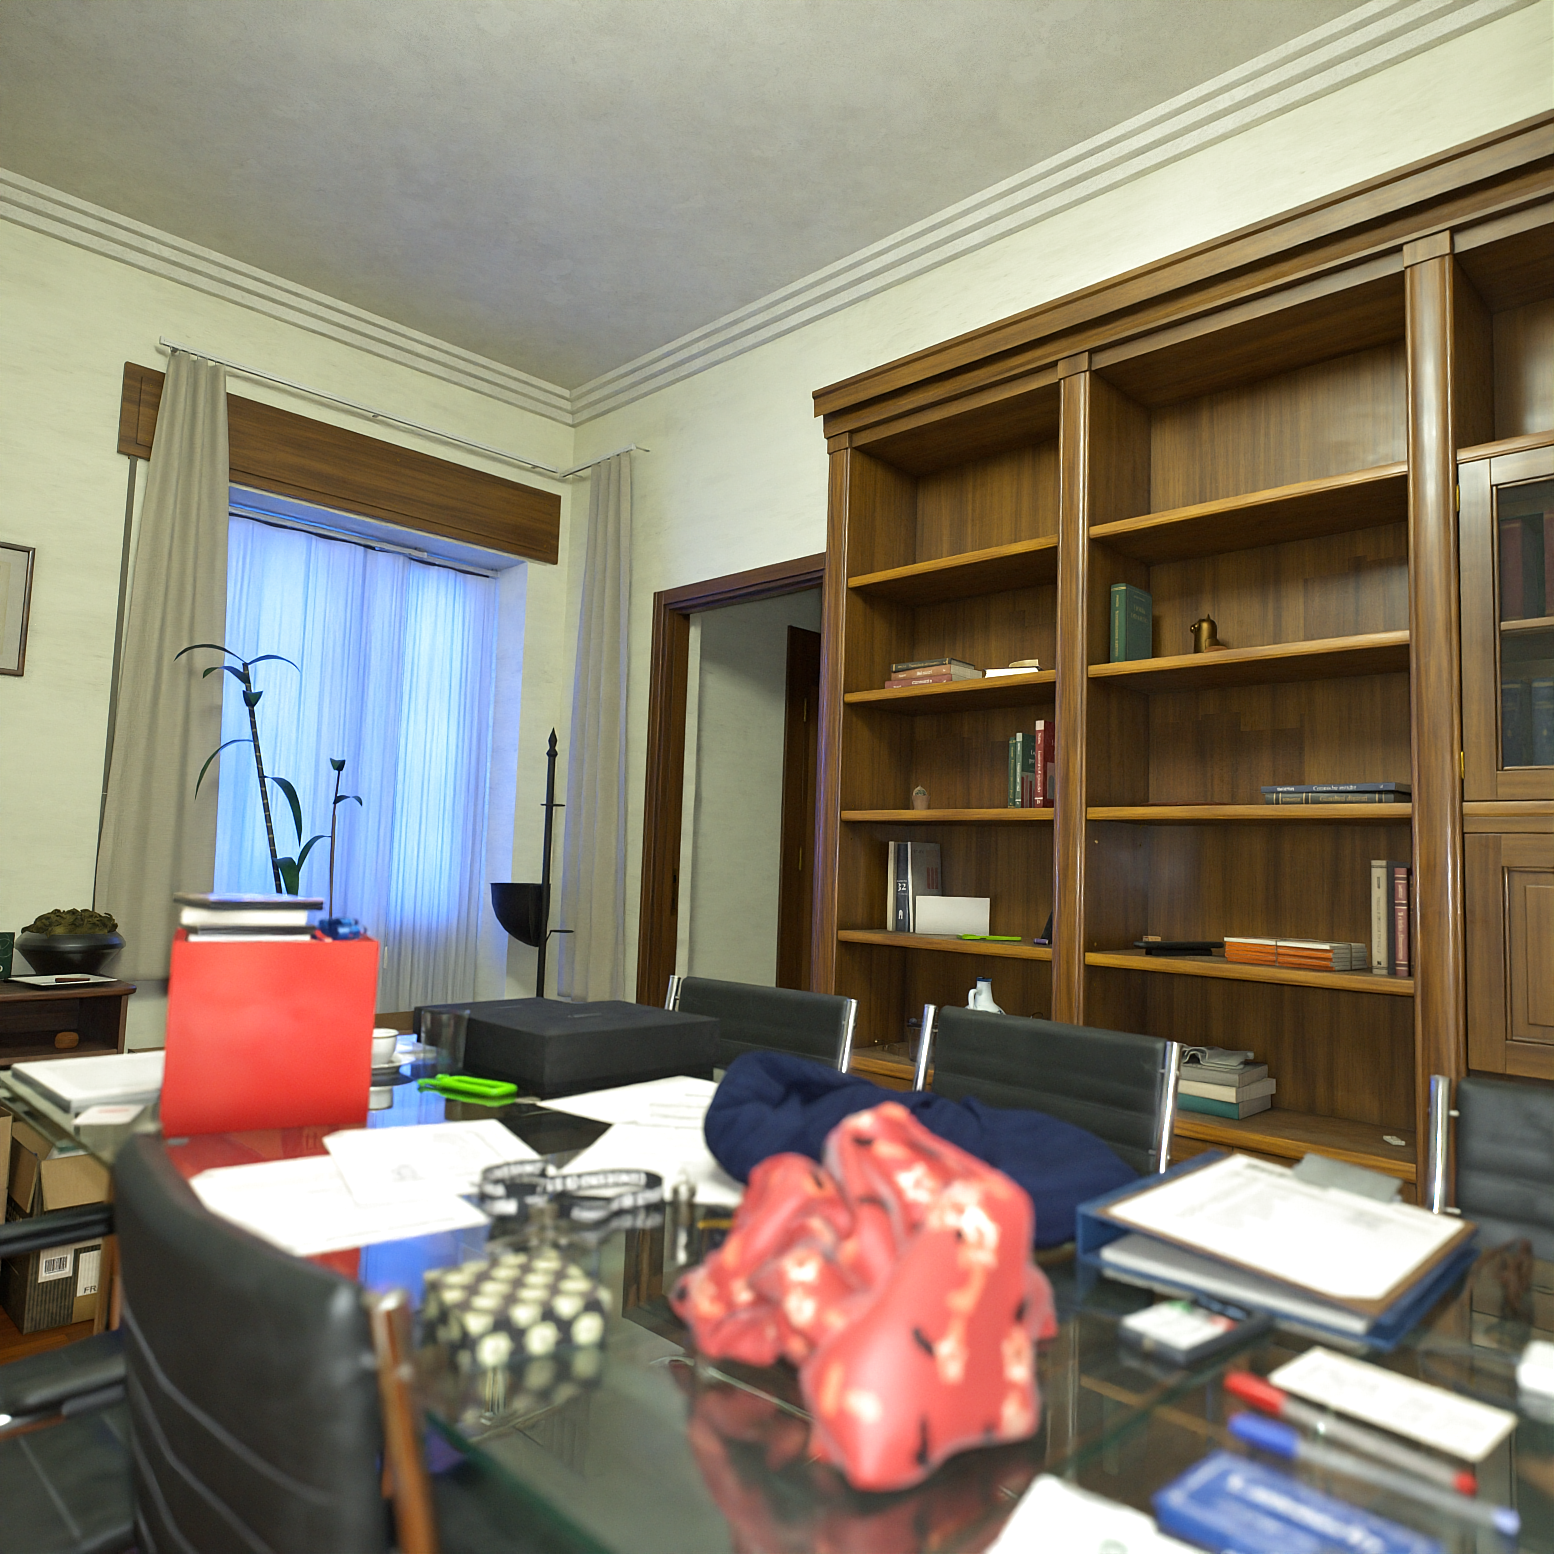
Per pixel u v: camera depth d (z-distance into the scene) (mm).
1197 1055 2673
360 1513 628
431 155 3340
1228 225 2944
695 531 4427
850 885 3308
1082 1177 1017
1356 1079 2540
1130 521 2697
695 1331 736
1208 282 2570
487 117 3159
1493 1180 1403
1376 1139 2351
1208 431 2920
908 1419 607
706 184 3436
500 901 4351
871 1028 3355
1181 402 2981
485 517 4728
